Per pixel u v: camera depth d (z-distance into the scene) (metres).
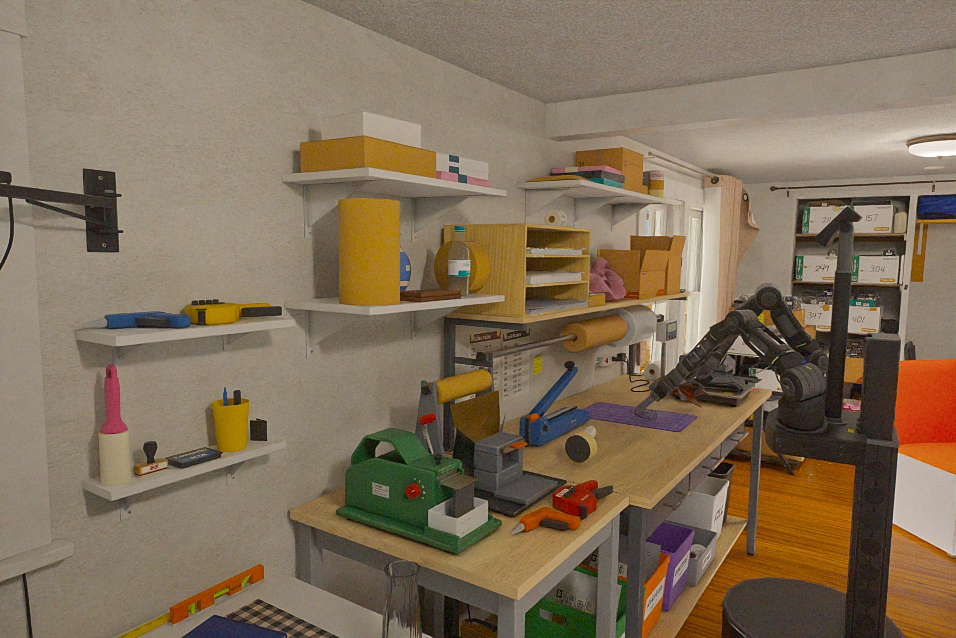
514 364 2.671
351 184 1.609
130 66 1.311
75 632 1.302
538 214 2.752
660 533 2.752
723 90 2.338
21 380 1.173
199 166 1.448
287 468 1.716
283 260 1.657
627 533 1.931
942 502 3.435
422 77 2.060
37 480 1.207
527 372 2.768
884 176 5.094
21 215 1.155
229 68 1.493
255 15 1.541
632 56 2.071
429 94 2.095
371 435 1.632
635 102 2.520
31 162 1.179
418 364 2.145
